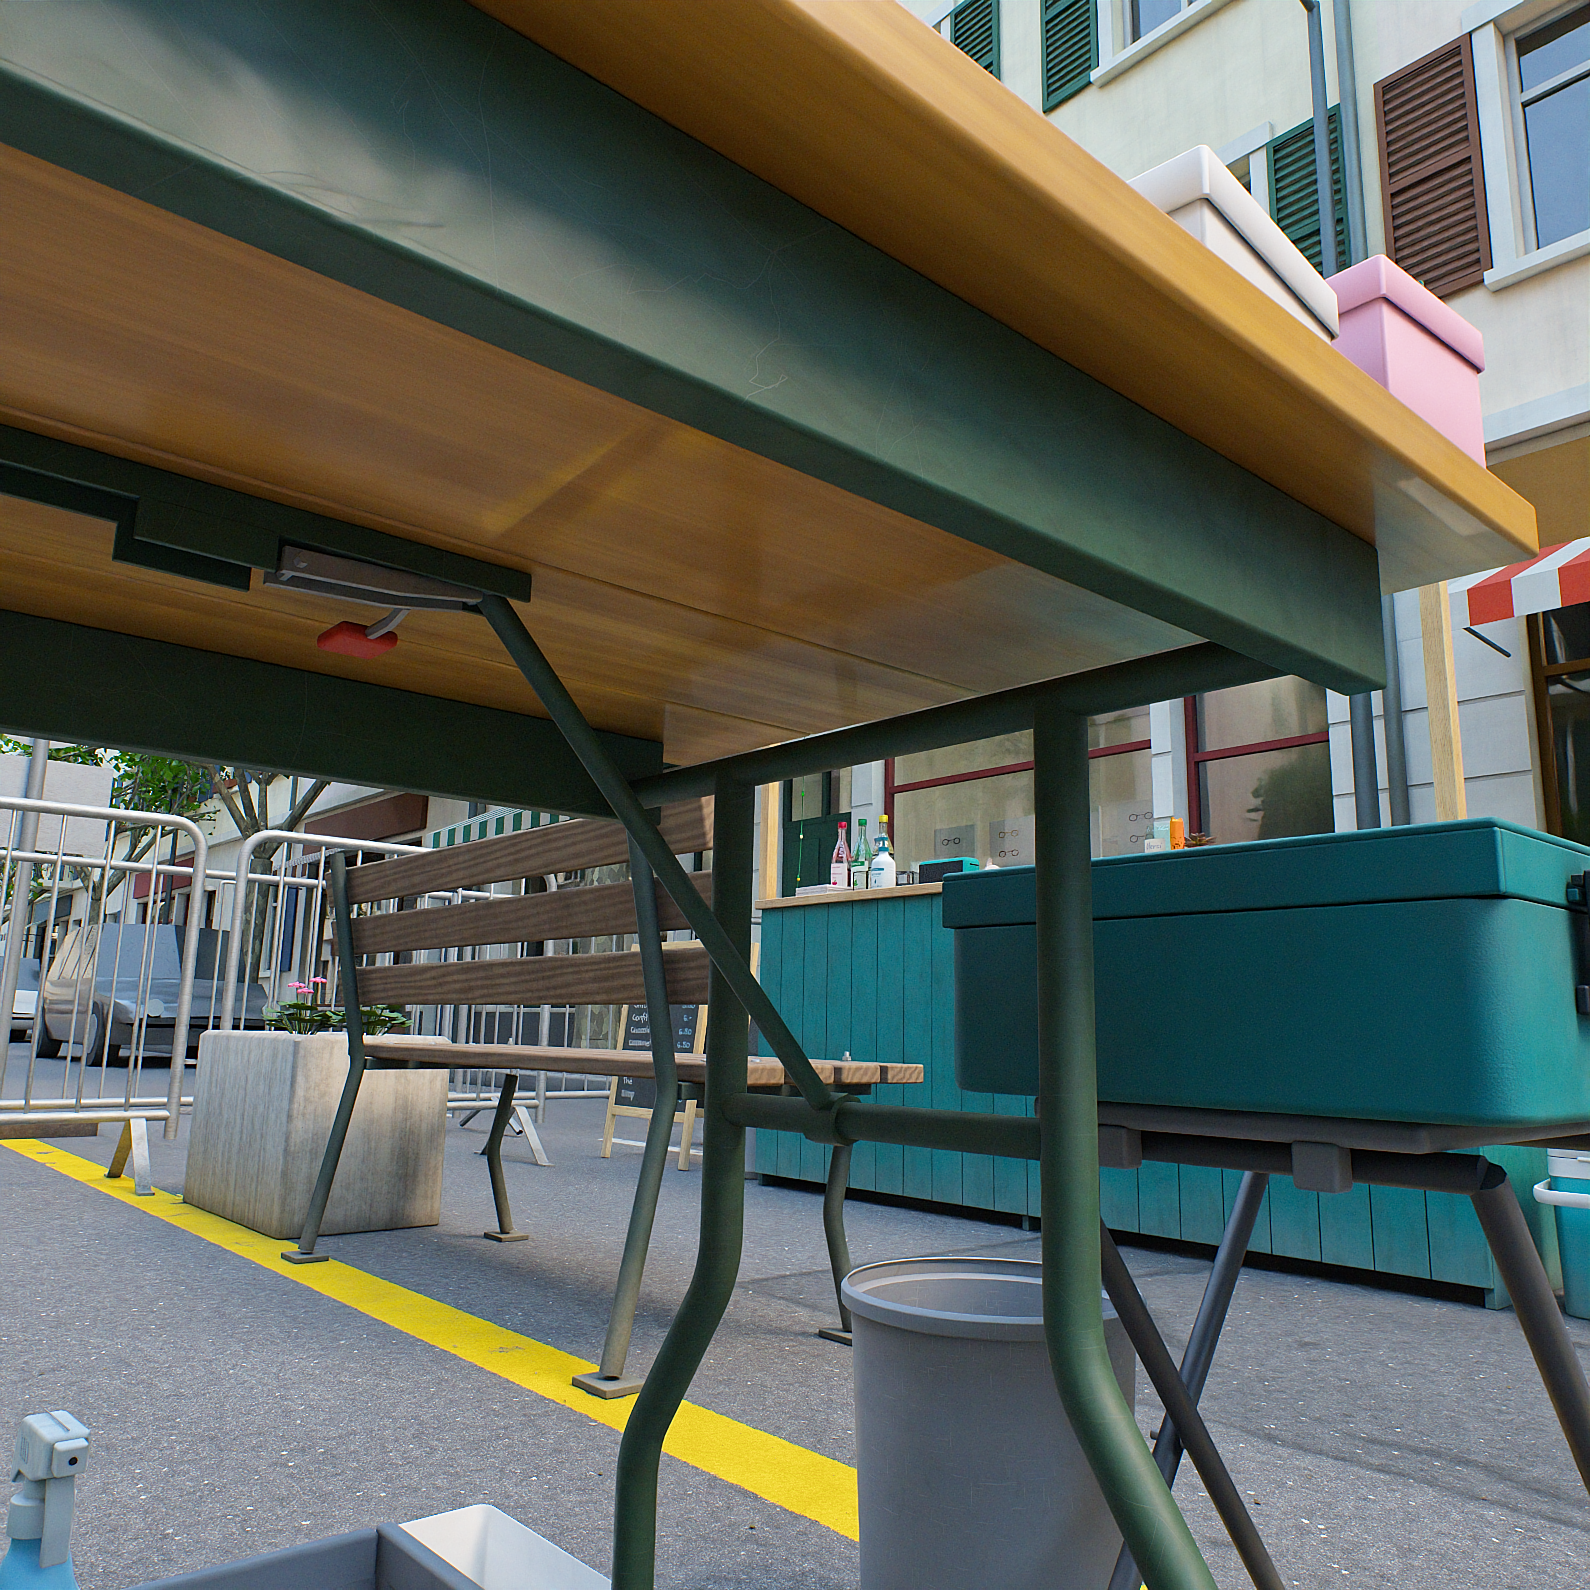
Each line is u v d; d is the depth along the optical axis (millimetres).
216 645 667
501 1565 978
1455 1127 596
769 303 286
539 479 455
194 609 609
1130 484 381
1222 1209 2759
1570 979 582
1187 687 519
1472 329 527
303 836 4172
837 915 3840
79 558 544
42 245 322
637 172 265
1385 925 576
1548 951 568
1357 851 590
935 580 548
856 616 598
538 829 2122
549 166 249
